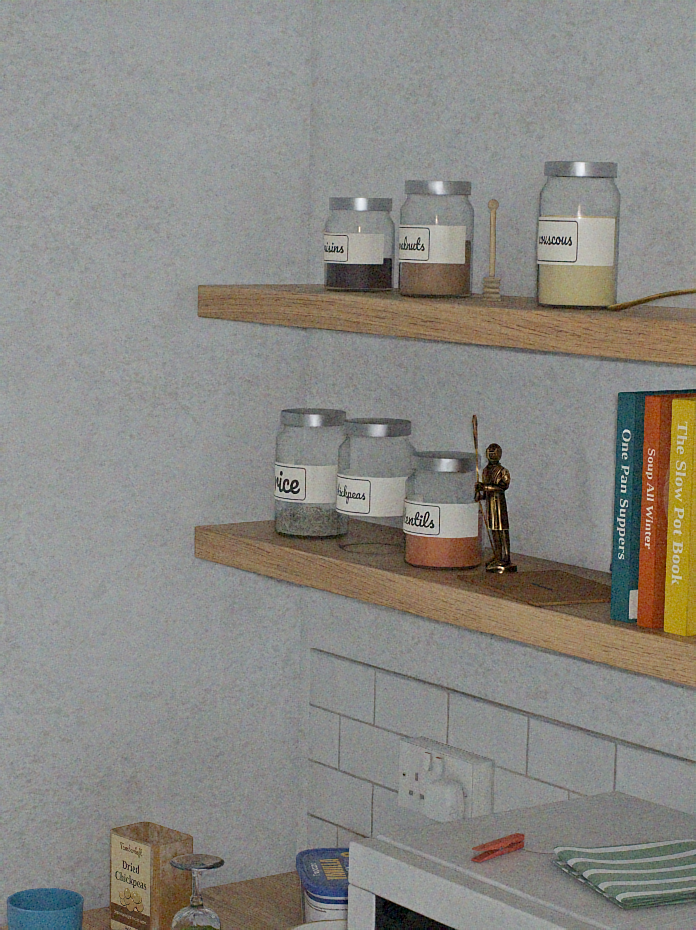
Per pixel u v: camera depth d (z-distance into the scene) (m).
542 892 2.034
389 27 2.779
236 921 2.781
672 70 2.383
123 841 2.688
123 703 2.855
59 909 2.523
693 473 2.112
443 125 2.702
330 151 2.894
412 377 2.778
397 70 2.770
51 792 2.807
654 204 2.415
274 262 2.918
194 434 2.874
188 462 2.874
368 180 2.830
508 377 2.628
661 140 2.402
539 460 2.591
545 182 2.557
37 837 2.802
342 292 2.604
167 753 2.903
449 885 2.067
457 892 2.057
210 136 2.840
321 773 2.970
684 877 2.060
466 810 2.668
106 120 2.750
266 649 2.977
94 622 2.817
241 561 2.710
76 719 2.817
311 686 2.978
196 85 2.820
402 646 2.824
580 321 2.193
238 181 2.872
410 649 2.811
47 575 2.771
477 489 2.457
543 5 2.544
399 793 2.775
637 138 2.431
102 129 2.749
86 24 2.720
